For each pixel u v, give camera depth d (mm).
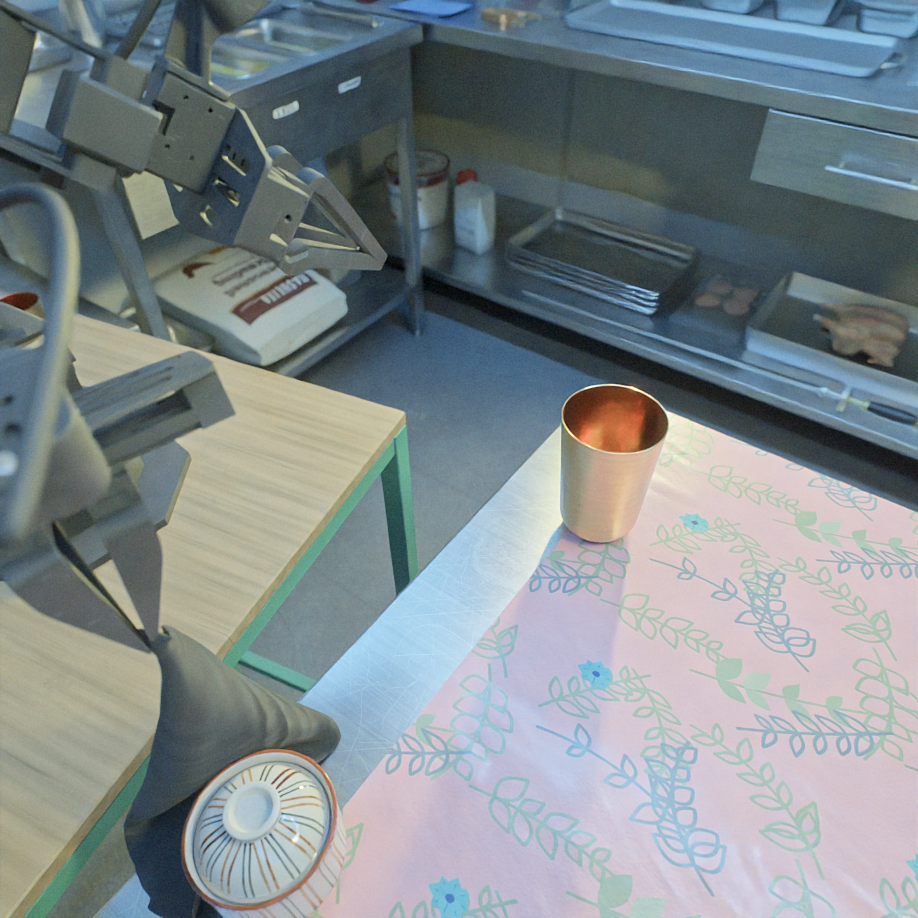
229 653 582
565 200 2586
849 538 595
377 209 2603
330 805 395
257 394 787
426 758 468
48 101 1382
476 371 2241
